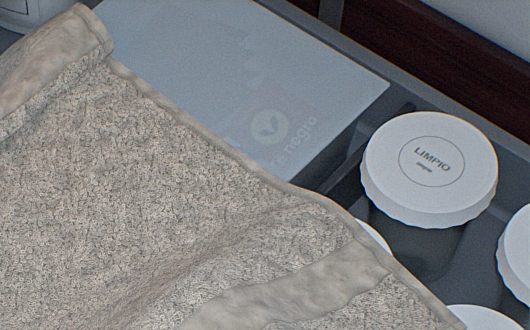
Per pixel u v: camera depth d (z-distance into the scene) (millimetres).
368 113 970
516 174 902
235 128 964
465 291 904
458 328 776
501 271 813
